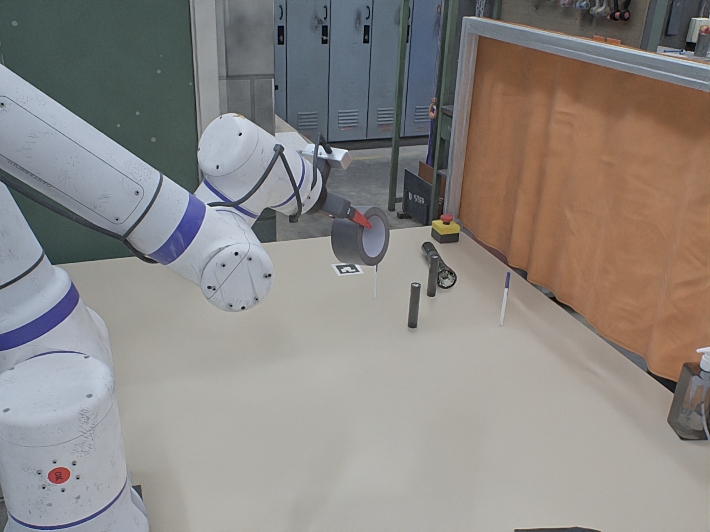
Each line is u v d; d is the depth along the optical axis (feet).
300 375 4.914
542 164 6.198
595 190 5.559
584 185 5.644
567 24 11.233
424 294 6.138
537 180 6.299
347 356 5.164
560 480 4.037
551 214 6.102
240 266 2.908
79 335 3.304
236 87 6.583
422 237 7.348
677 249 4.771
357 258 4.106
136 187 2.665
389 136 20.895
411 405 4.641
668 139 4.773
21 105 2.414
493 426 4.470
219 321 5.567
